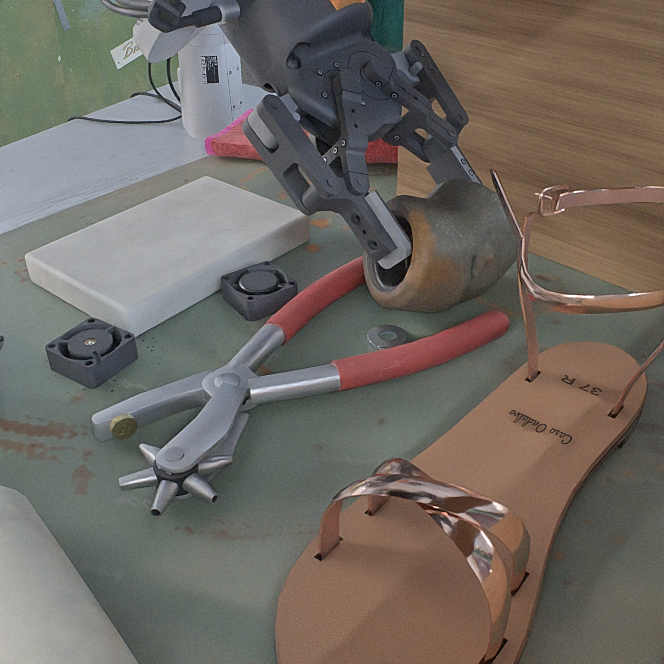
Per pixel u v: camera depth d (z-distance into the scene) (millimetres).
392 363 388
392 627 270
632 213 442
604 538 312
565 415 353
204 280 452
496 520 264
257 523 320
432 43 485
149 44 405
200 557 305
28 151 1166
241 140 634
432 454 337
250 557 305
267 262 468
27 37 2463
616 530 315
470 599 280
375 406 380
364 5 410
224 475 342
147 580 296
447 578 287
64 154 1155
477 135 492
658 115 408
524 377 375
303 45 406
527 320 360
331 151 410
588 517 321
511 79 459
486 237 417
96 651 220
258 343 398
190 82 1154
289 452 354
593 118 434
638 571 298
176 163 1123
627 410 355
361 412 376
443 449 339
